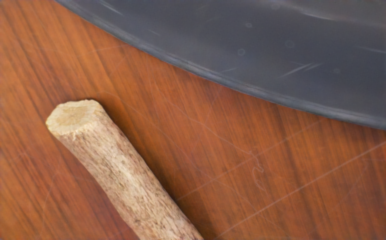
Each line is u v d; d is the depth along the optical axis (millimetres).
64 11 189
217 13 150
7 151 241
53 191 242
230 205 203
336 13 146
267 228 201
